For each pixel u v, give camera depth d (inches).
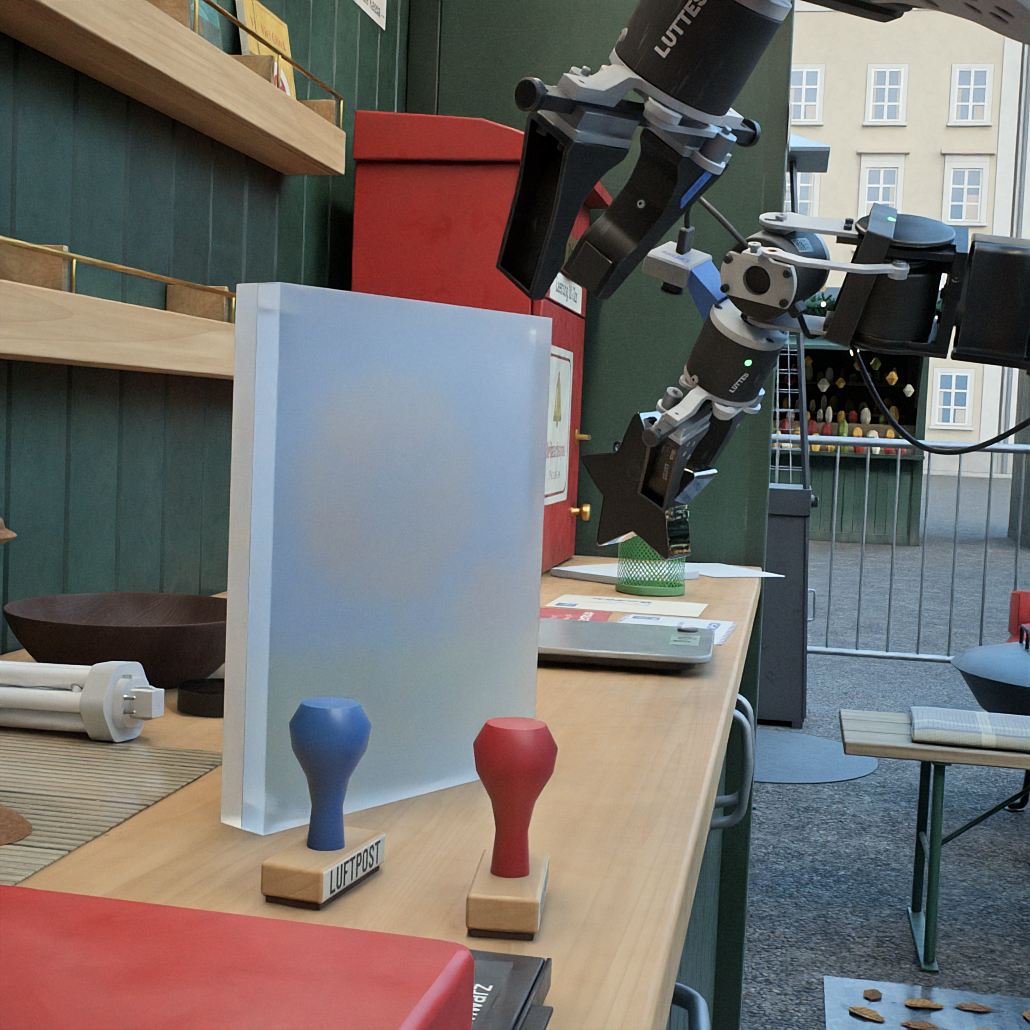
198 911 12.17
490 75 83.83
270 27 61.92
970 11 16.19
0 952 11.09
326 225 72.32
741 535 82.53
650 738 36.11
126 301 51.27
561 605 61.01
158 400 54.28
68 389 47.74
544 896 22.95
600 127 23.44
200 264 57.36
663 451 41.32
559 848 26.49
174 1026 9.90
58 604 42.94
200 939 11.53
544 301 68.62
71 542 48.32
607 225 27.03
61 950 11.18
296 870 22.66
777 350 39.31
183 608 44.22
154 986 10.56
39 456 45.96
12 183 43.70
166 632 38.01
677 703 40.80
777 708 216.15
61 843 25.36
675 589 66.23
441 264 68.92
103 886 23.37
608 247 26.88
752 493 82.29
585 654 45.25
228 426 61.21
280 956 11.25
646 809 29.43
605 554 84.07
